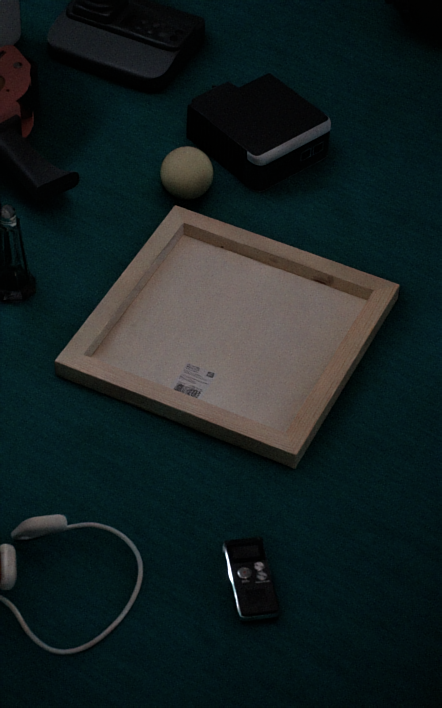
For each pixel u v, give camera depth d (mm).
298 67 2071
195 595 1545
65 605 1533
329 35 2116
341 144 1976
